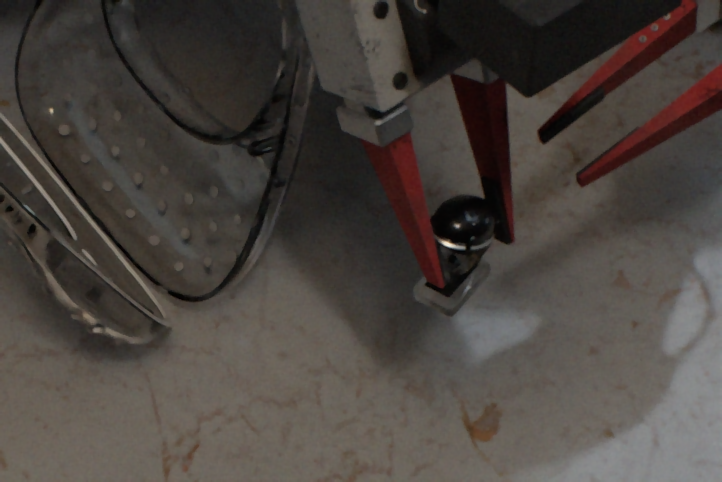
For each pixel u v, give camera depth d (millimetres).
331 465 752
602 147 840
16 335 775
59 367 768
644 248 813
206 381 768
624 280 805
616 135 844
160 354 774
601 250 812
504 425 766
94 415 758
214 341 778
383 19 498
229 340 779
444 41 496
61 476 743
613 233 817
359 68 512
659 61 867
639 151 572
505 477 753
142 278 792
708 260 812
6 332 775
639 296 801
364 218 814
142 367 770
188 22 863
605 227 818
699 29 582
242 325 783
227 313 785
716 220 823
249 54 856
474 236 571
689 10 563
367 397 769
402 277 799
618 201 825
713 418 772
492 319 791
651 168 836
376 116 528
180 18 864
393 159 541
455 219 570
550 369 780
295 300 790
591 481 755
